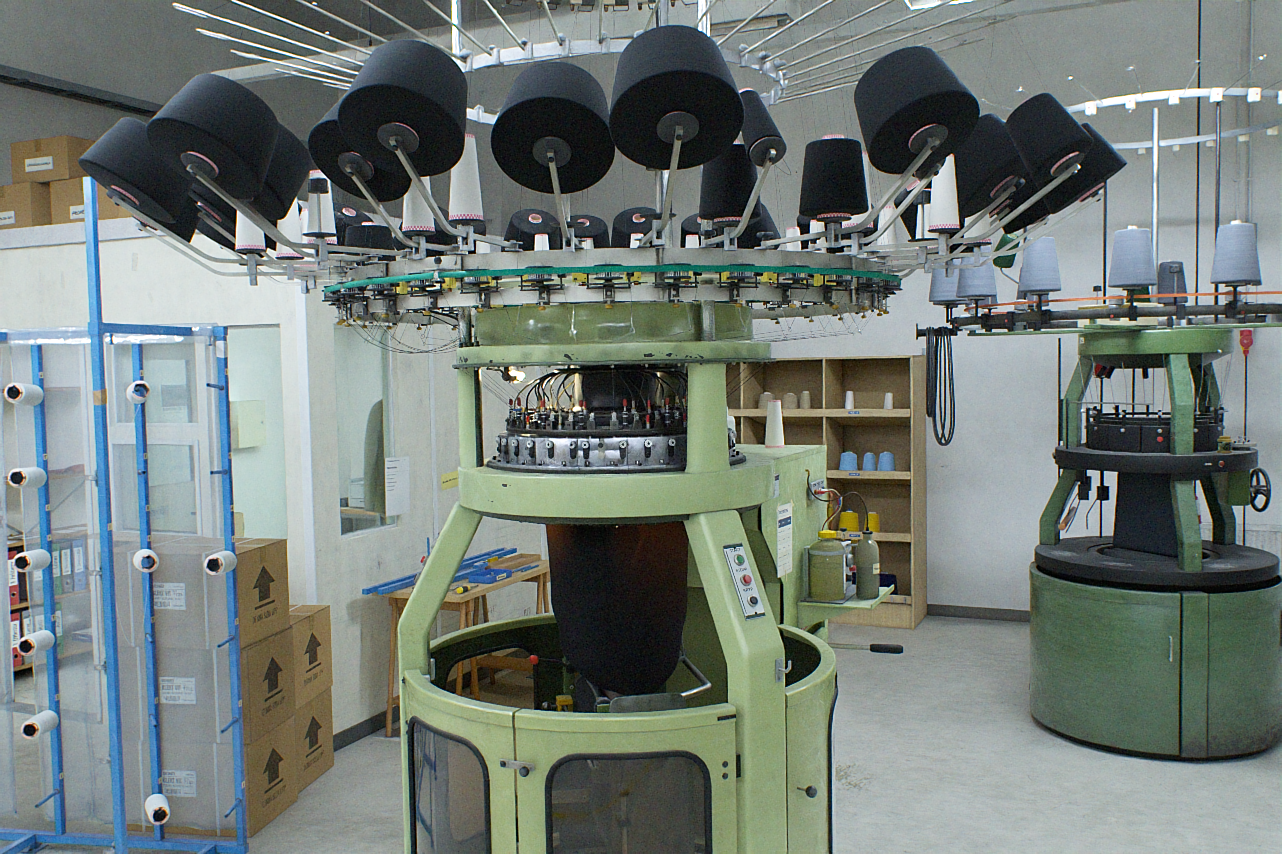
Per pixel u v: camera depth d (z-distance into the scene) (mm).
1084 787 4887
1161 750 5165
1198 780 4942
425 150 2158
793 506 3936
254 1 8820
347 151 2383
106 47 7805
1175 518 5214
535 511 3023
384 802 4871
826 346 8399
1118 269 4677
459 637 3806
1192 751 5125
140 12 8065
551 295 2657
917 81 2165
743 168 2469
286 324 5376
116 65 7882
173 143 2337
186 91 2317
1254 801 4700
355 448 10193
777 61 3150
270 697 4659
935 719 5845
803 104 8356
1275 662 5253
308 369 5350
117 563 4540
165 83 8273
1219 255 4579
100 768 5359
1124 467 5275
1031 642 5766
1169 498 5480
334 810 4794
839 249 4012
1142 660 5173
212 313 5557
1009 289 7854
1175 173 7394
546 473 3098
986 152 2782
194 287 5593
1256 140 7197
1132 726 5211
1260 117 7180
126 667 4558
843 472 7881
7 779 5237
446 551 3331
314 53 9739
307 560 5403
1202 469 5172
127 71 7966
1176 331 5243
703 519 3016
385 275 2877
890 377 8205
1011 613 7971
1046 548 5810
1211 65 7272
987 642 7398
